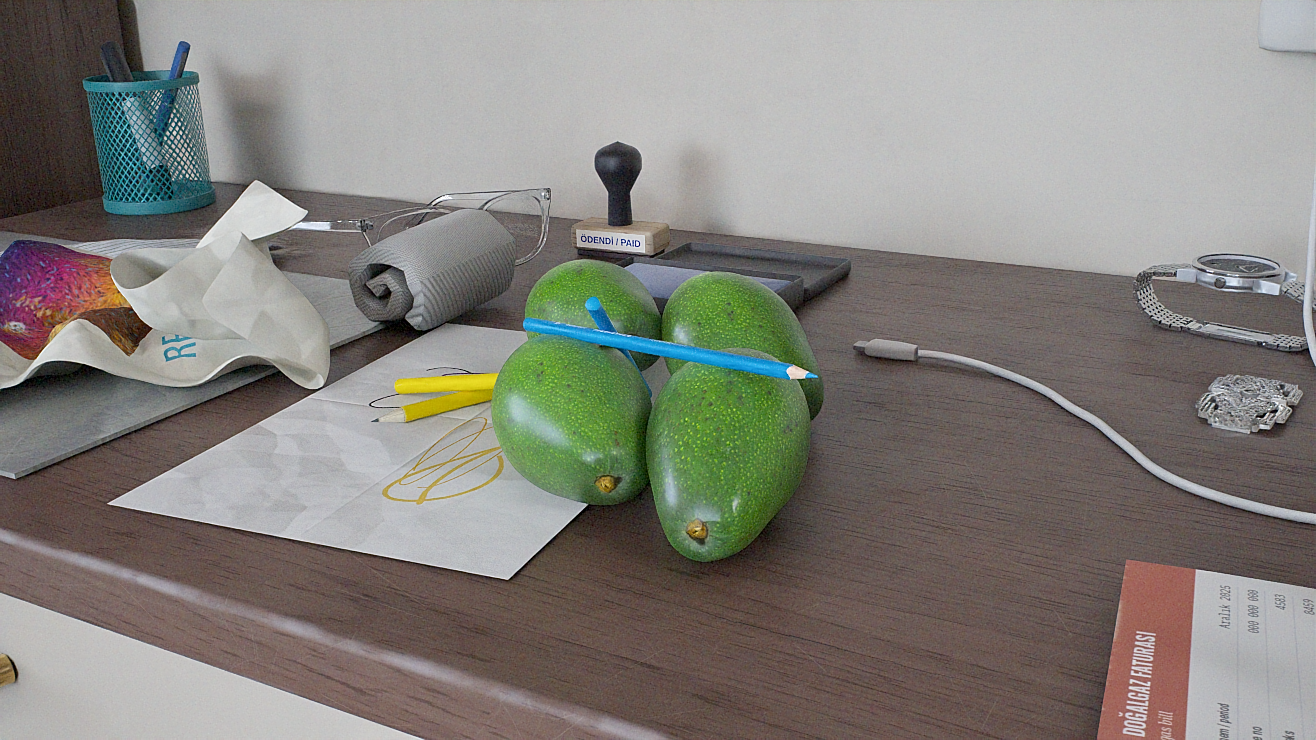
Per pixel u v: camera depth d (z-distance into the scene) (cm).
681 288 54.8
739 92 85.1
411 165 100.5
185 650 42.1
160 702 47.7
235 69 106.4
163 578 42.0
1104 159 75.2
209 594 40.9
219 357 60.6
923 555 42.4
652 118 88.9
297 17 101.5
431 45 96.0
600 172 79.0
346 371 61.2
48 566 44.5
